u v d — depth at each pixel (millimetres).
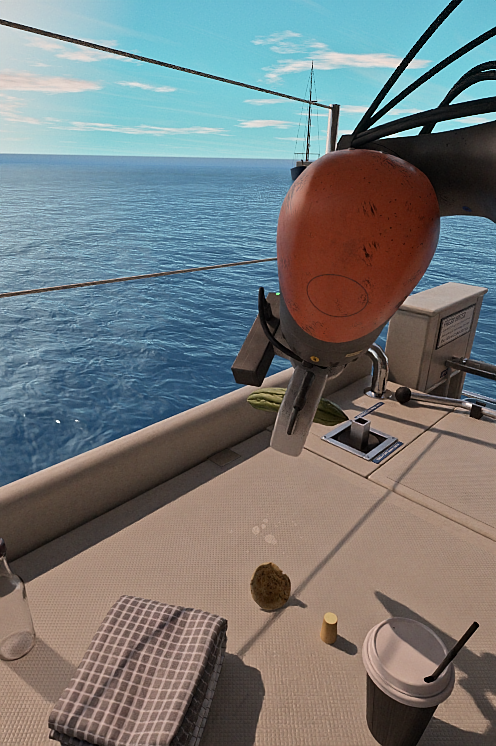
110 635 564
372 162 326
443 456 1060
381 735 516
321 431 1153
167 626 577
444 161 391
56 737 487
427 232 332
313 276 363
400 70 378
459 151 379
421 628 520
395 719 489
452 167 389
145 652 545
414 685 461
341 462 1033
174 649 550
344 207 321
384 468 1015
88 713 491
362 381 1430
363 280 350
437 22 360
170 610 597
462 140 376
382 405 1287
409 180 323
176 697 494
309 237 341
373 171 321
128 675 524
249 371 498
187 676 515
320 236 336
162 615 589
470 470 1013
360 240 328
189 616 592
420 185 327
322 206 327
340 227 327
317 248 343
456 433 1155
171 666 530
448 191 406
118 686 514
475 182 375
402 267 339
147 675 525
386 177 319
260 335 528
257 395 674
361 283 353
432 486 958
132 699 504
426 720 490
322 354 451
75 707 497
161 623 579
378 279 348
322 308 389
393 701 477
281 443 511
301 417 480
